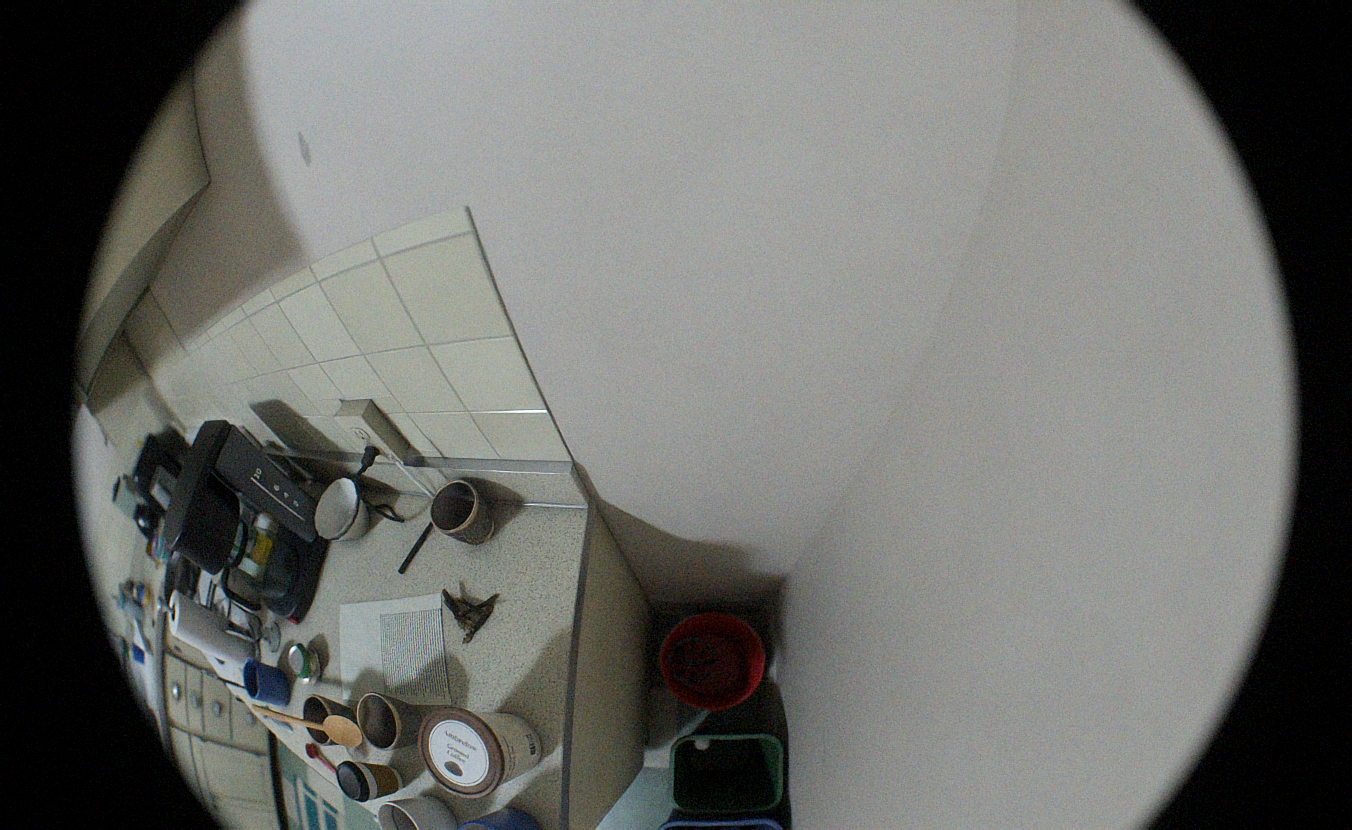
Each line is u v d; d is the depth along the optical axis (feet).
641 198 0.787
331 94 0.401
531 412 1.401
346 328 1.028
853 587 1.663
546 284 0.974
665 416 1.424
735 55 0.515
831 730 1.605
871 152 0.652
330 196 0.640
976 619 0.740
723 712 3.509
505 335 1.104
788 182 0.740
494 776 0.790
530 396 1.328
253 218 0.575
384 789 0.768
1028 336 0.615
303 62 0.270
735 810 1.974
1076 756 0.232
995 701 0.561
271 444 1.768
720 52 0.511
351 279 0.868
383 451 1.501
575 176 0.736
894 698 1.069
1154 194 0.173
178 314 0.696
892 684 1.112
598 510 2.108
